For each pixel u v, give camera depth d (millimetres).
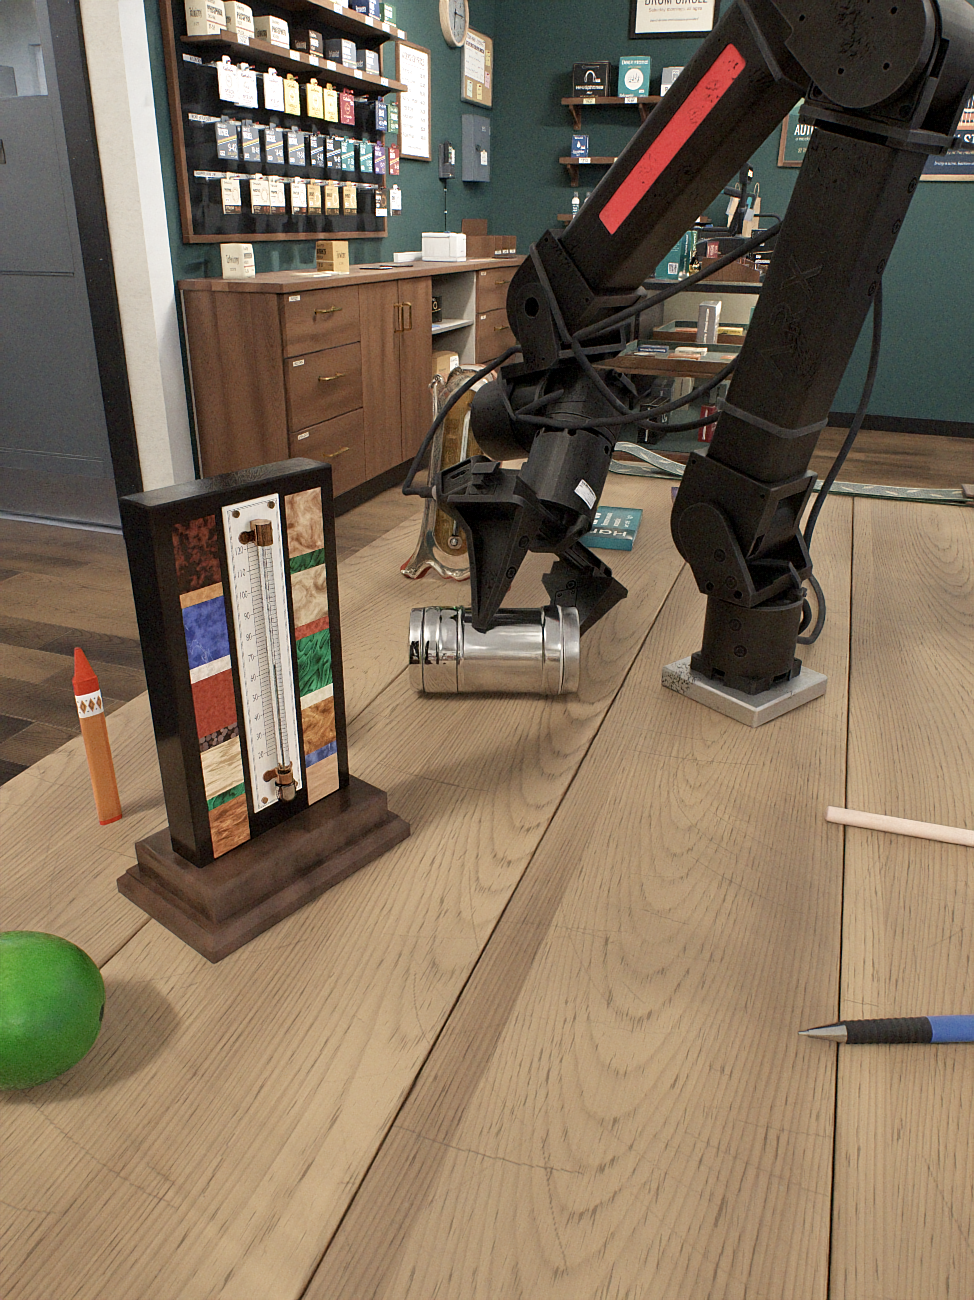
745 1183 314
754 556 591
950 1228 300
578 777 545
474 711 616
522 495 587
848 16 441
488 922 432
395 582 832
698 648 711
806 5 453
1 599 2927
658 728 599
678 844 487
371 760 559
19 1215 300
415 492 741
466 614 616
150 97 2912
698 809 517
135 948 413
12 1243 291
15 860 468
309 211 3643
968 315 5122
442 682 612
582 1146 327
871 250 498
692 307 3822
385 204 4191
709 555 587
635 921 433
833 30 448
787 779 545
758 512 565
